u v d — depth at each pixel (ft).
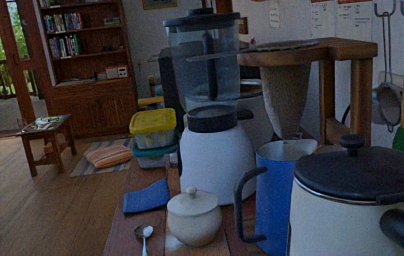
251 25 5.889
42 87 15.646
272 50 1.522
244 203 2.471
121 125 15.053
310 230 1.087
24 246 7.821
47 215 9.057
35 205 9.665
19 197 10.258
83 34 15.145
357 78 1.463
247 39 6.361
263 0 4.615
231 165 2.364
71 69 15.494
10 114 21.706
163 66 3.885
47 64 15.394
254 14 5.574
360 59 1.441
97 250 7.393
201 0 14.383
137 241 2.173
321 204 1.042
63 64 15.408
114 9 14.982
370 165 1.088
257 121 3.105
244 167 2.420
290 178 1.675
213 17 2.114
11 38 14.993
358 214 0.986
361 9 2.411
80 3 14.030
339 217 1.011
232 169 2.371
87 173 11.405
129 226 2.345
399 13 2.019
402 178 1.008
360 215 0.984
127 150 11.985
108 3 14.898
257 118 3.099
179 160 2.475
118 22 14.511
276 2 4.336
